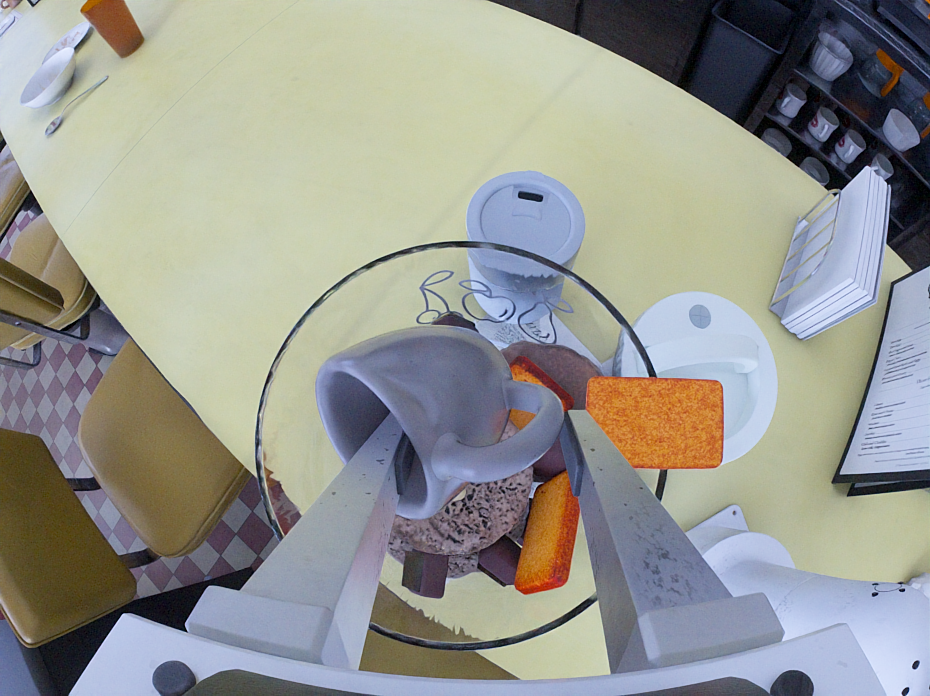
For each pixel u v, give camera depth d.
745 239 0.462
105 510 1.311
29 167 0.581
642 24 1.222
